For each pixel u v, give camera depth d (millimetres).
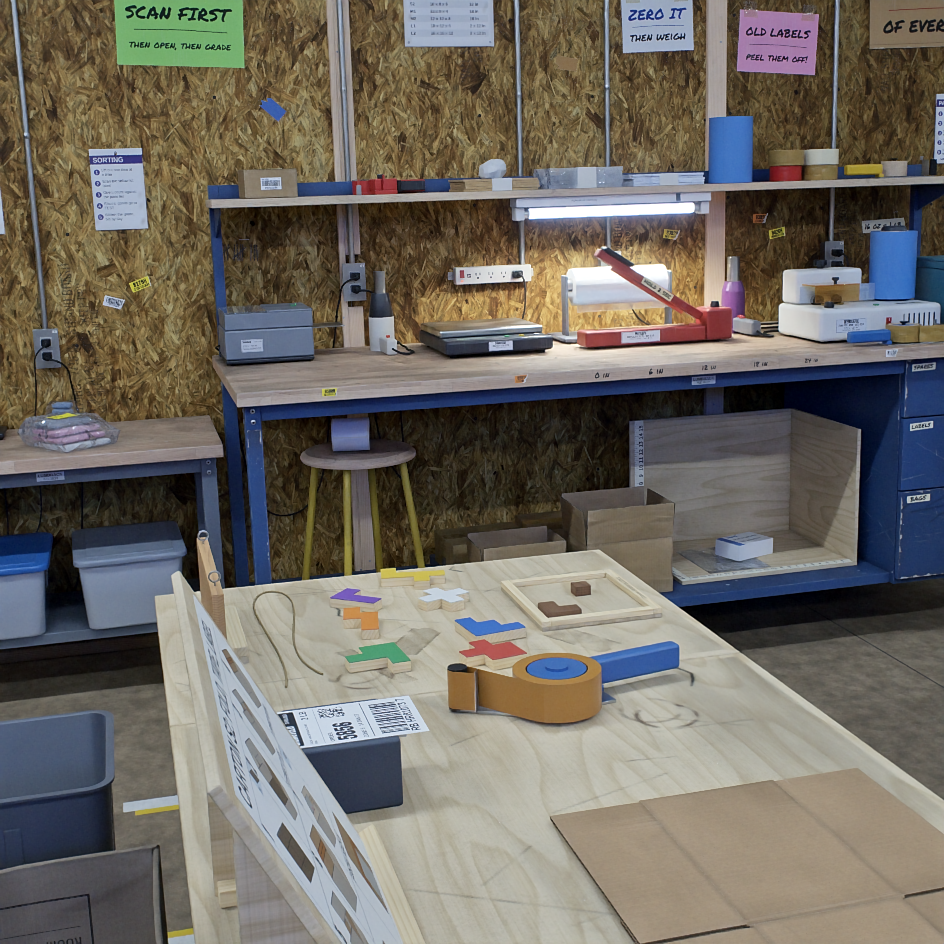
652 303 4399
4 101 3762
